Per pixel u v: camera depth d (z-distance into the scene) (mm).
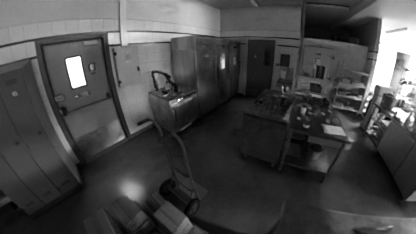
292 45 3511
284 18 3366
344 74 3509
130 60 1934
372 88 4370
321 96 2520
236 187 1524
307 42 3823
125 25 1741
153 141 2273
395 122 1312
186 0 2842
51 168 664
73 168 1029
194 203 1099
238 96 4785
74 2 931
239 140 2482
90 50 1416
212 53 2956
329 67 3643
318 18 3932
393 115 1418
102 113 1760
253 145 1817
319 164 1544
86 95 1475
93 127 1614
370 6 1558
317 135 1310
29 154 449
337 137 1222
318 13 3404
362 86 2902
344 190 1255
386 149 1397
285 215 548
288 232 454
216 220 1095
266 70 4134
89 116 1544
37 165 512
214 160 1978
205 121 3110
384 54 3818
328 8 2792
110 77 1752
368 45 2898
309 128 1433
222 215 1156
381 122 1884
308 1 2671
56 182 681
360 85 3006
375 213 794
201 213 1160
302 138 2048
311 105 2082
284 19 3377
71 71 1963
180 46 2617
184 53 2619
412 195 584
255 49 4088
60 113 1083
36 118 571
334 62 3576
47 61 849
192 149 2187
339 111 3626
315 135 1322
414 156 776
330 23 4199
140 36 2099
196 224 1031
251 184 1567
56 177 697
